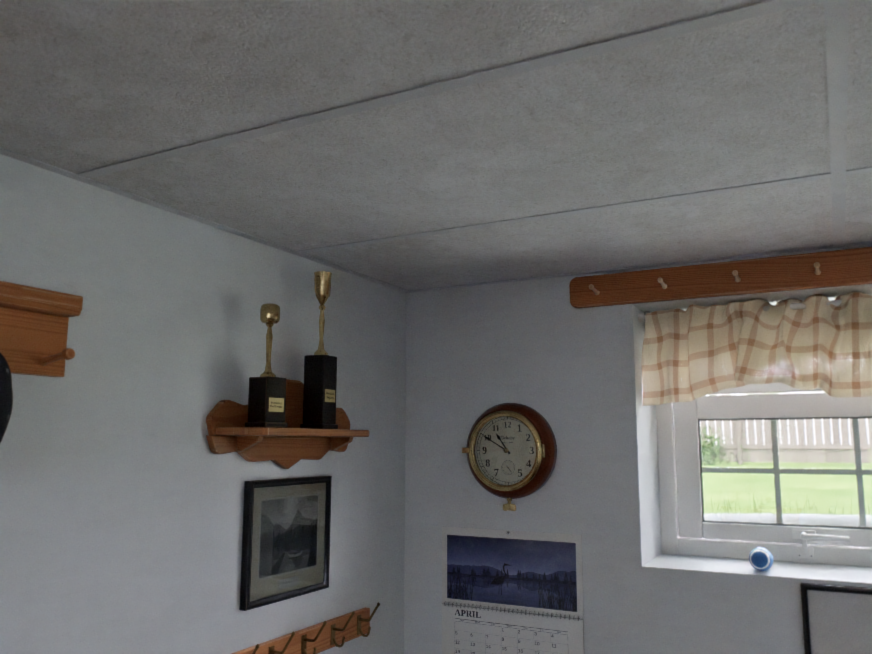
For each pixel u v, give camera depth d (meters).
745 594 1.790
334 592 1.918
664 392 1.984
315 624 1.841
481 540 2.121
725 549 2.044
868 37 0.864
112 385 1.372
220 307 1.630
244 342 1.689
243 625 1.623
